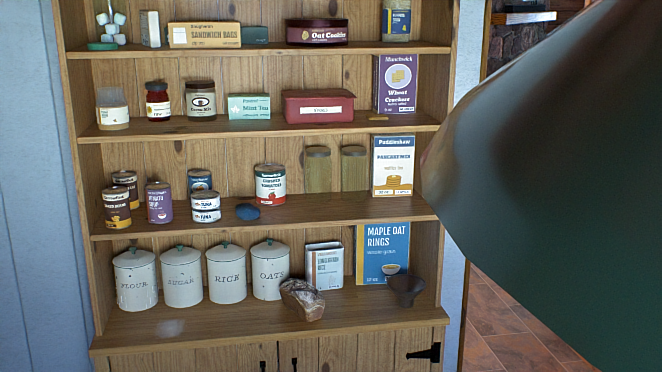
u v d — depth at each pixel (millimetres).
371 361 1921
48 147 1897
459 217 113
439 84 1826
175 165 1971
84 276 2045
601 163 90
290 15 1889
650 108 92
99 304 1784
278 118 1875
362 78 1990
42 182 1926
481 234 103
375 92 1950
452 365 2423
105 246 1905
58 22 1519
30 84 1831
